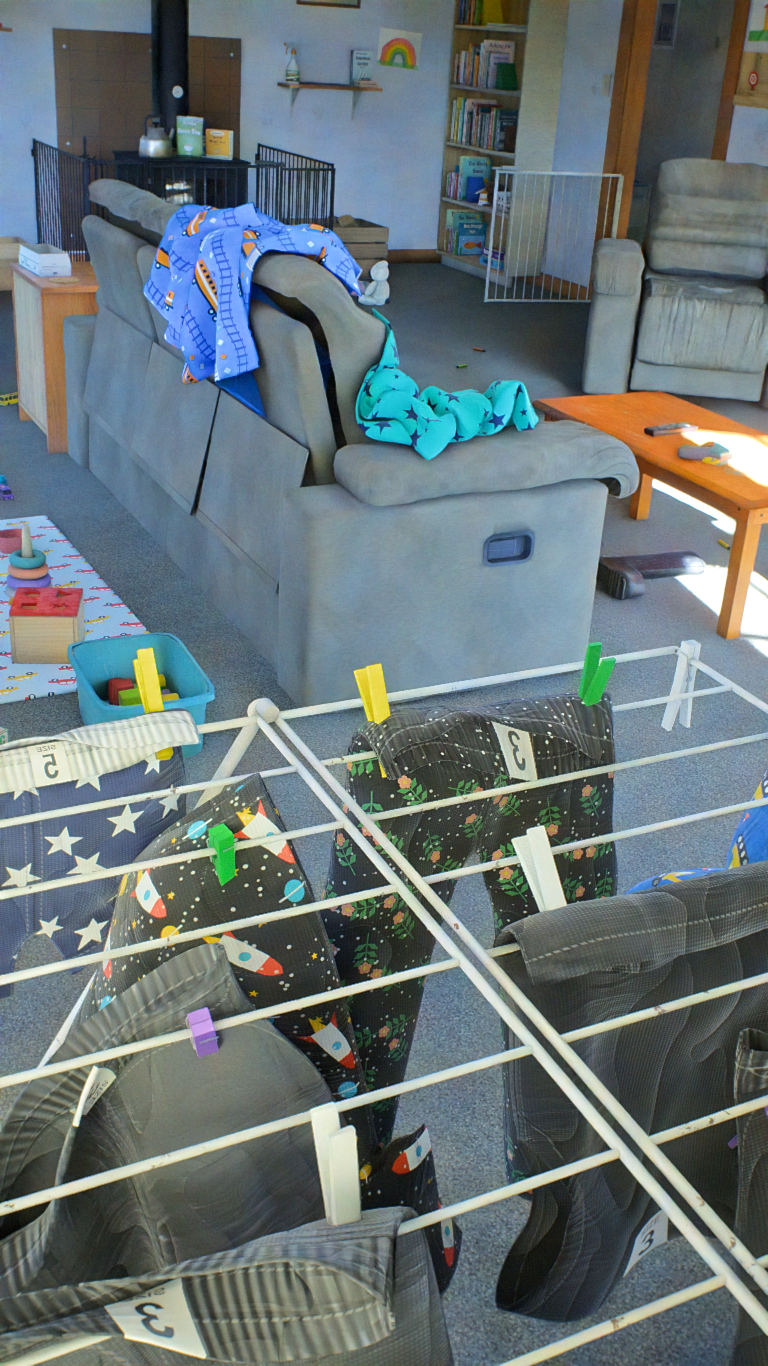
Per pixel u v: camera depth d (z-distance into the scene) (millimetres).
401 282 8456
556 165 8261
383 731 868
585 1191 767
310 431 2996
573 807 963
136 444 3961
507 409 3032
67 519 4228
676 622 3765
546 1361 1646
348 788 898
